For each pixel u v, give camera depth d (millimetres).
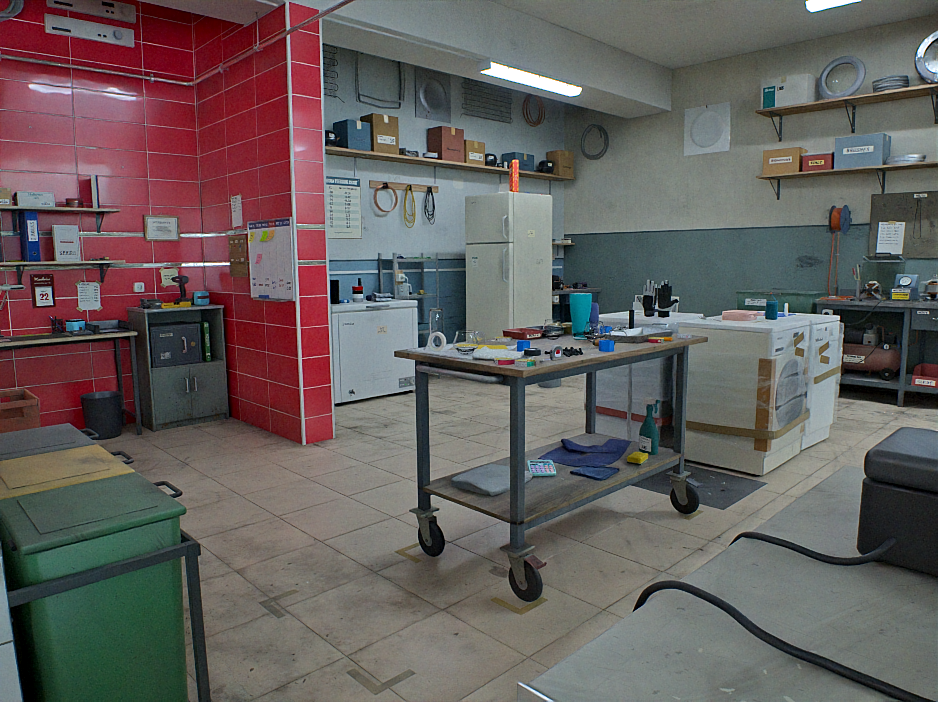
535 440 4501
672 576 2539
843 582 545
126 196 4890
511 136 7681
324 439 4544
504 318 6330
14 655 1227
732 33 6002
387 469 3905
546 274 6604
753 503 3282
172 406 4864
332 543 2879
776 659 441
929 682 409
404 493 3499
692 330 3847
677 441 3137
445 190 7061
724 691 409
